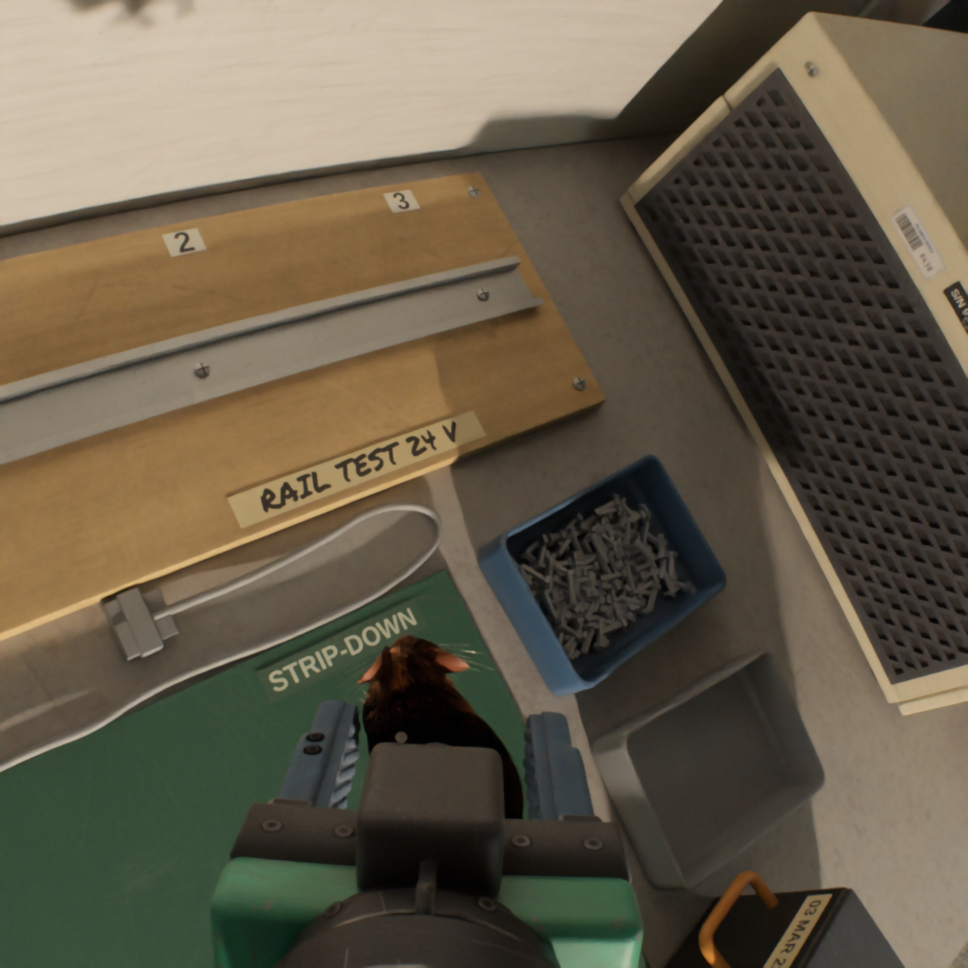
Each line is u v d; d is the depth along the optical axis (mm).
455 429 494
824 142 498
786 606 587
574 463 542
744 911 449
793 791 520
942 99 529
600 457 553
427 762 170
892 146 469
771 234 548
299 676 415
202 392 424
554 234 604
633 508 548
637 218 629
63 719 362
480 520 496
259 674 407
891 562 557
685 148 578
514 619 476
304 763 214
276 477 435
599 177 650
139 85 374
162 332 432
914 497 529
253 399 444
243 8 361
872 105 470
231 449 429
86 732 359
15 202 403
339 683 424
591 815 197
